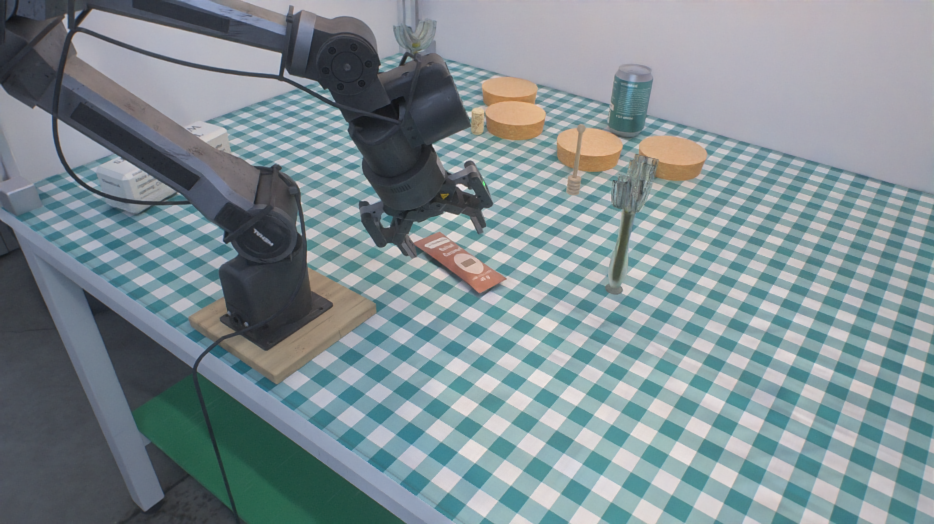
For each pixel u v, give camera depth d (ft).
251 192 2.070
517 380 2.232
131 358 5.606
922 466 1.993
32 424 5.001
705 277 2.751
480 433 2.041
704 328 2.484
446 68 1.957
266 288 2.189
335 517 3.589
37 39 1.699
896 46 3.212
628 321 2.503
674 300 2.617
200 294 2.553
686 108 3.982
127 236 2.861
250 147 3.602
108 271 2.653
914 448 2.048
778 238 3.017
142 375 5.449
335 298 2.479
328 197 3.189
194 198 2.006
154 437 3.988
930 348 2.432
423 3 4.802
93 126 1.847
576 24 4.161
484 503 1.840
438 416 2.092
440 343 2.369
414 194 2.172
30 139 3.133
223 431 4.041
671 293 2.654
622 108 3.759
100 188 3.189
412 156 2.105
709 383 2.249
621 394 2.194
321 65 1.846
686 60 3.851
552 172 3.476
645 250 2.901
